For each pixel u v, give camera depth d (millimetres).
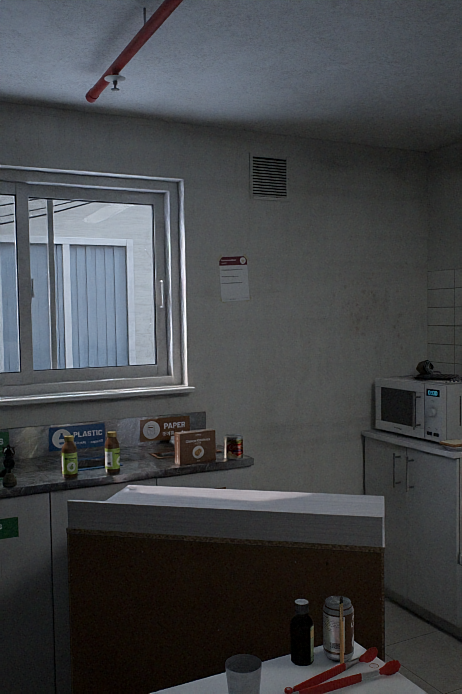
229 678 1243
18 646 2329
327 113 2912
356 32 2071
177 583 1874
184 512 1859
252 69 2371
